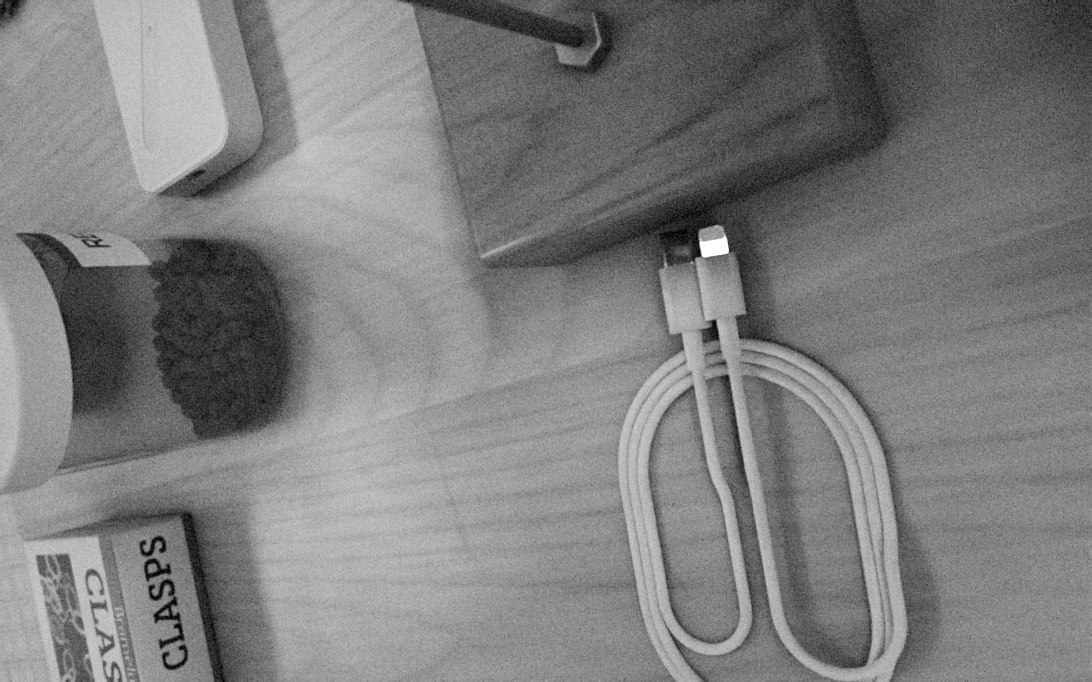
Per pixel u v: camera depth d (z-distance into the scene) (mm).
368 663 335
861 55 198
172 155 340
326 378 328
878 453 214
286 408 344
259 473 359
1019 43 188
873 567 218
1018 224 192
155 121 343
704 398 234
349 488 329
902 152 204
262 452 356
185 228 367
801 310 222
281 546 357
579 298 260
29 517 482
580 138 212
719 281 226
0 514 2252
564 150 215
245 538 370
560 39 198
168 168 342
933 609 213
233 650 386
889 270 209
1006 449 199
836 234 215
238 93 324
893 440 213
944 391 205
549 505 276
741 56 187
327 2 304
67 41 400
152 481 406
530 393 275
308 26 310
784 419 229
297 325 334
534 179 222
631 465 254
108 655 376
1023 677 203
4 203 454
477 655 302
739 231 229
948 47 196
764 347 227
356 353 317
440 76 235
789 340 225
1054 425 193
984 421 201
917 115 201
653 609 256
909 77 201
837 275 216
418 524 310
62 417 271
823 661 231
